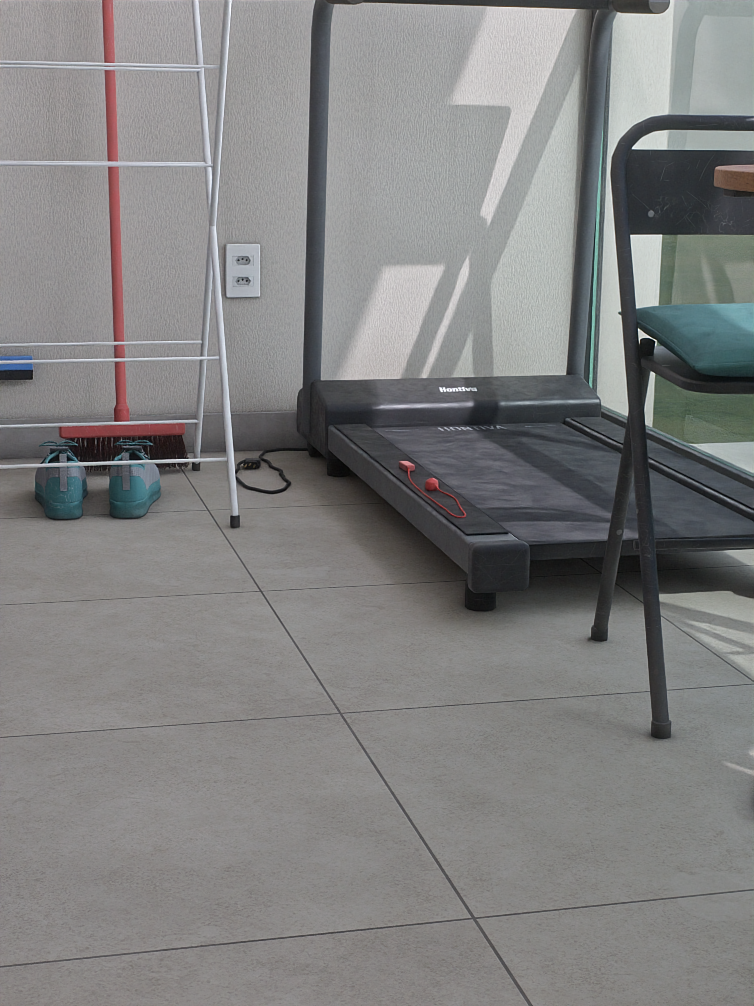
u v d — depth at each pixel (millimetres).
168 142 3787
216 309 3328
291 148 3856
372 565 2978
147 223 3814
